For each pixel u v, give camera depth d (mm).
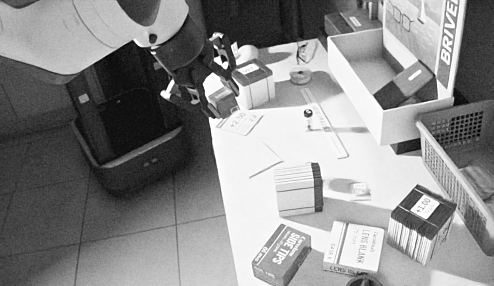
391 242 734
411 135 881
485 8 864
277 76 1220
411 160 899
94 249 1910
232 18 3046
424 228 665
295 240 731
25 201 2212
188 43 597
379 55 1150
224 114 708
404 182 854
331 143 969
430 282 675
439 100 838
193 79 644
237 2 2821
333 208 828
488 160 863
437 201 698
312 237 782
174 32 584
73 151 2499
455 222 760
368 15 1227
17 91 2466
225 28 3083
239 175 931
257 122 1067
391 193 836
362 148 947
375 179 871
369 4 1178
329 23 1248
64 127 2710
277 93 1154
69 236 1987
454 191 756
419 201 702
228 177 930
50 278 1806
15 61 440
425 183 844
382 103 939
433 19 838
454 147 889
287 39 3039
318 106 1082
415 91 894
